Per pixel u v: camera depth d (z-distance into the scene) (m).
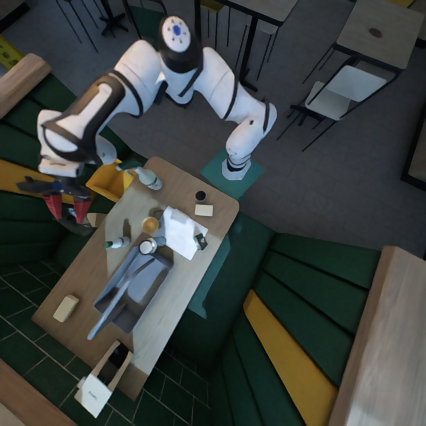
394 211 1.450
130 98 0.322
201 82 0.373
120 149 0.959
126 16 2.033
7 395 0.403
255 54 1.890
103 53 1.885
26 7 2.023
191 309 0.850
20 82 0.487
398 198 1.479
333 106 1.173
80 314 0.596
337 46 0.930
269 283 0.728
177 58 0.292
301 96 1.749
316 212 1.446
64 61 1.854
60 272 0.875
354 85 0.908
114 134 0.875
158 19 0.975
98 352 0.568
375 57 0.900
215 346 0.820
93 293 0.612
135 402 0.535
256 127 0.400
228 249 0.924
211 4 1.426
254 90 1.742
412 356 0.324
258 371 0.536
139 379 0.550
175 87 0.370
